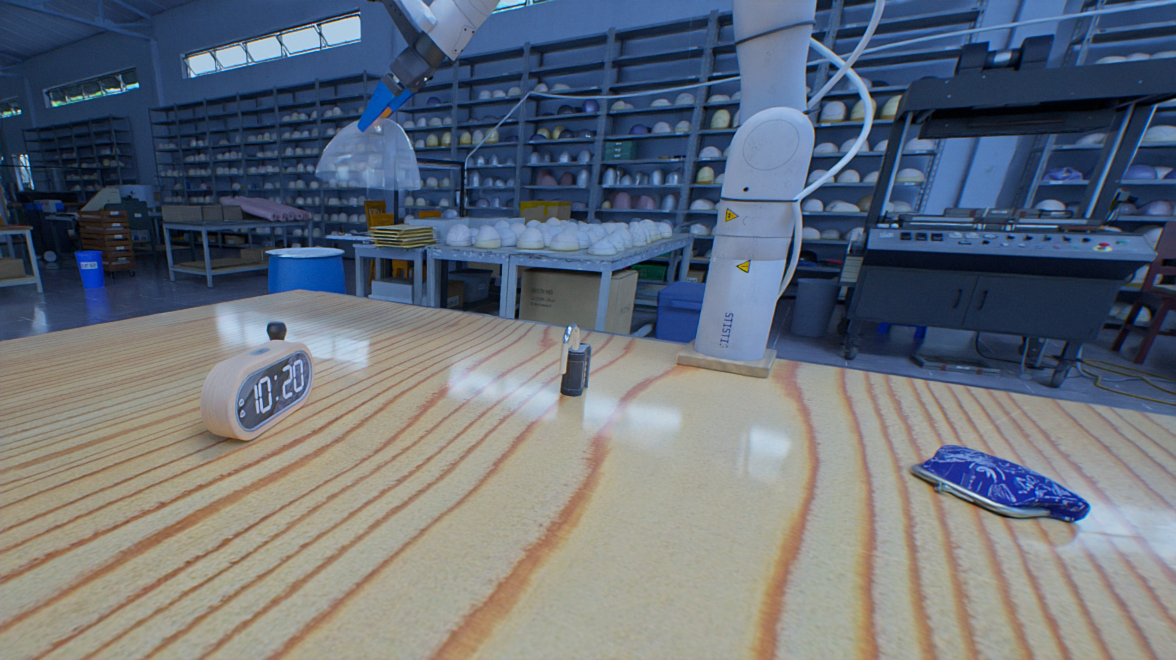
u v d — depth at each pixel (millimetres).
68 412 643
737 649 308
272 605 341
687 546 398
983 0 4499
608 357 859
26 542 403
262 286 6726
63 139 15196
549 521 428
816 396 693
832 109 5248
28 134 16626
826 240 5511
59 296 6071
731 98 5719
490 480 490
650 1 6320
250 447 554
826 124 5281
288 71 9841
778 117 685
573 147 7252
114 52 12865
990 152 4980
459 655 304
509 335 993
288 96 9997
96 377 766
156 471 506
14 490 473
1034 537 408
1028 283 3128
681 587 356
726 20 5795
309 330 1030
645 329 4018
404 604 342
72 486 480
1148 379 3310
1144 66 2714
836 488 476
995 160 4975
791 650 307
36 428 599
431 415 634
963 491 457
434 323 1085
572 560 383
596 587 356
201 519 431
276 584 359
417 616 332
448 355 870
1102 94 2811
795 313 4415
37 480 490
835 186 5687
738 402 673
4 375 774
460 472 504
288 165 10453
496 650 307
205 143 10968
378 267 4293
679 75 6340
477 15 776
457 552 391
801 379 756
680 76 6337
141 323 1087
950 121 3448
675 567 375
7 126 17353
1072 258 2878
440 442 565
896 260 3382
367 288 6578
